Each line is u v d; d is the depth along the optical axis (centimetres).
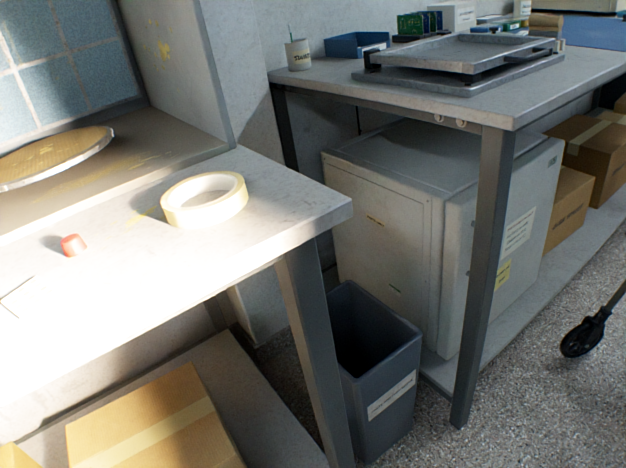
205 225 37.5
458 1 121.9
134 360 122.0
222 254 33.1
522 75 64.6
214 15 81.8
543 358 115.9
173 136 61.1
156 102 80.3
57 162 50.4
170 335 126.5
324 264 155.8
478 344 82.3
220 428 78.8
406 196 89.1
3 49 63.5
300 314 44.7
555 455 90.9
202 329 133.3
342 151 109.5
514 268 106.2
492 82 60.1
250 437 96.9
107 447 77.8
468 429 102.3
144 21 62.8
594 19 116.9
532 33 79.5
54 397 110.0
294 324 48.0
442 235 85.7
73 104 74.7
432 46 81.2
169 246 35.5
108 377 118.7
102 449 77.5
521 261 107.5
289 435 95.9
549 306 132.7
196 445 76.2
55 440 101.9
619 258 145.2
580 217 140.2
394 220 96.7
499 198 61.6
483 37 80.0
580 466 86.9
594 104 247.5
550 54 70.5
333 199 38.0
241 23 85.9
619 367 106.9
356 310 102.7
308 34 104.2
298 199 39.1
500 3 144.8
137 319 29.3
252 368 115.6
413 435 104.0
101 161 57.2
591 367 109.4
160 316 30.5
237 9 84.0
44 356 26.0
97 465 74.4
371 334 101.1
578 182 131.7
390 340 93.9
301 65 94.9
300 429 96.8
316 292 44.5
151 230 38.7
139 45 72.5
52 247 39.3
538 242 110.1
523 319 113.5
